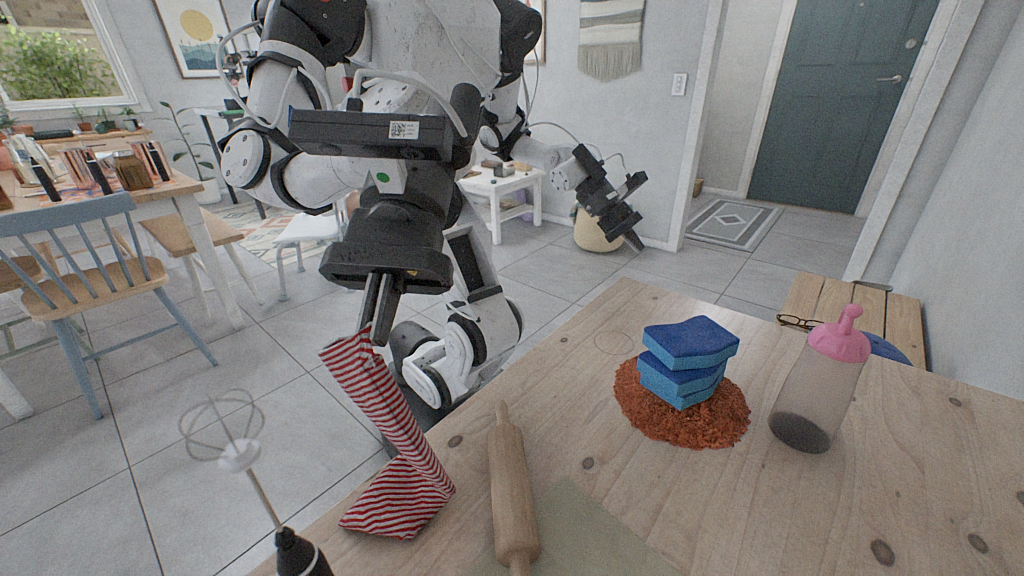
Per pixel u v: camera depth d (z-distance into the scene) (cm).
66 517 116.4
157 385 165.7
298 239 207.6
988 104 141.4
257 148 49.6
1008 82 127.8
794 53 311.1
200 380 167.8
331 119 30.2
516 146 105.0
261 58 54.1
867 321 117.8
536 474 44.6
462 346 89.6
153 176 175.1
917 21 264.5
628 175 99.8
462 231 93.7
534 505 41.3
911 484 42.4
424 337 131.8
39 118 324.5
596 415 51.9
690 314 72.3
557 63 275.4
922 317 124.1
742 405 52.3
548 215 330.9
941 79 164.1
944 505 40.3
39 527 114.0
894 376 56.9
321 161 48.0
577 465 45.4
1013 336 69.3
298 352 183.1
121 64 351.1
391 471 41.6
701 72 219.6
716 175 381.3
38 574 103.1
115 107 355.0
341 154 32.1
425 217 36.6
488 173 299.6
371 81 42.7
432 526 39.8
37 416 152.0
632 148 263.0
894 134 290.6
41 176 141.4
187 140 400.2
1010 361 67.3
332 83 477.5
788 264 250.0
